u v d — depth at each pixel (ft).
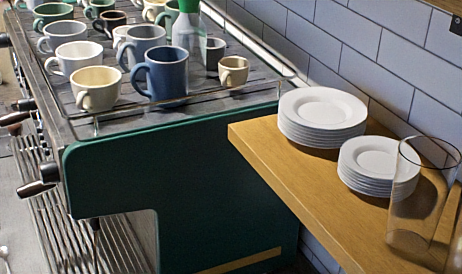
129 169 3.363
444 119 2.869
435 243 2.457
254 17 4.485
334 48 3.598
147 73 3.503
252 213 4.004
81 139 3.234
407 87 3.065
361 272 2.317
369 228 2.527
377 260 2.358
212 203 3.790
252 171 3.806
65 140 3.220
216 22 5.169
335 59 3.613
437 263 2.354
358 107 3.137
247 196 3.900
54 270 4.099
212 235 3.938
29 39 4.433
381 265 2.334
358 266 2.330
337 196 2.717
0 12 9.503
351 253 2.388
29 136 5.609
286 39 4.110
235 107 3.608
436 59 2.834
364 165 2.740
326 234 2.508
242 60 3.822
